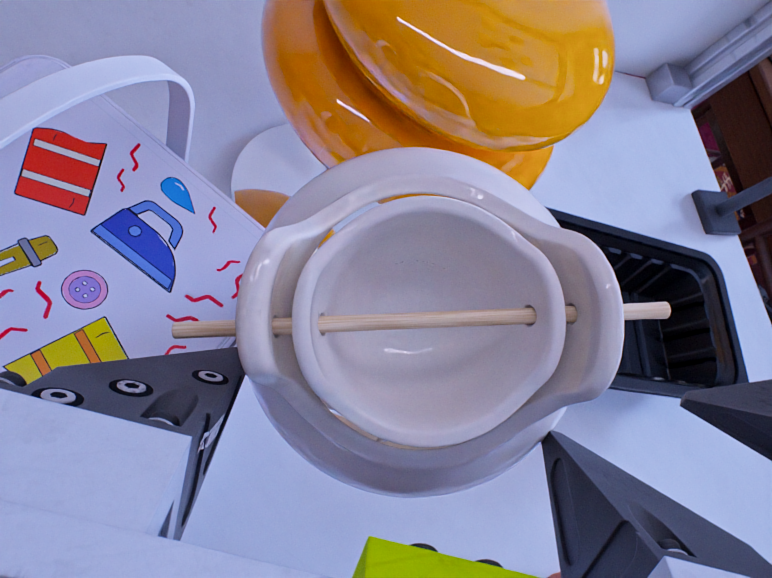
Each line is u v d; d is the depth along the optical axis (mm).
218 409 128
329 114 303
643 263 617
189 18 525
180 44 512
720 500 608
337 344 156
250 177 488
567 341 148
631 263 610
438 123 283
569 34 295
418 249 168
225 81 519
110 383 118
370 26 265
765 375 715
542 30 285
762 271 1064
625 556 124
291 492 422
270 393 168
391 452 160
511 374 148
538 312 145
